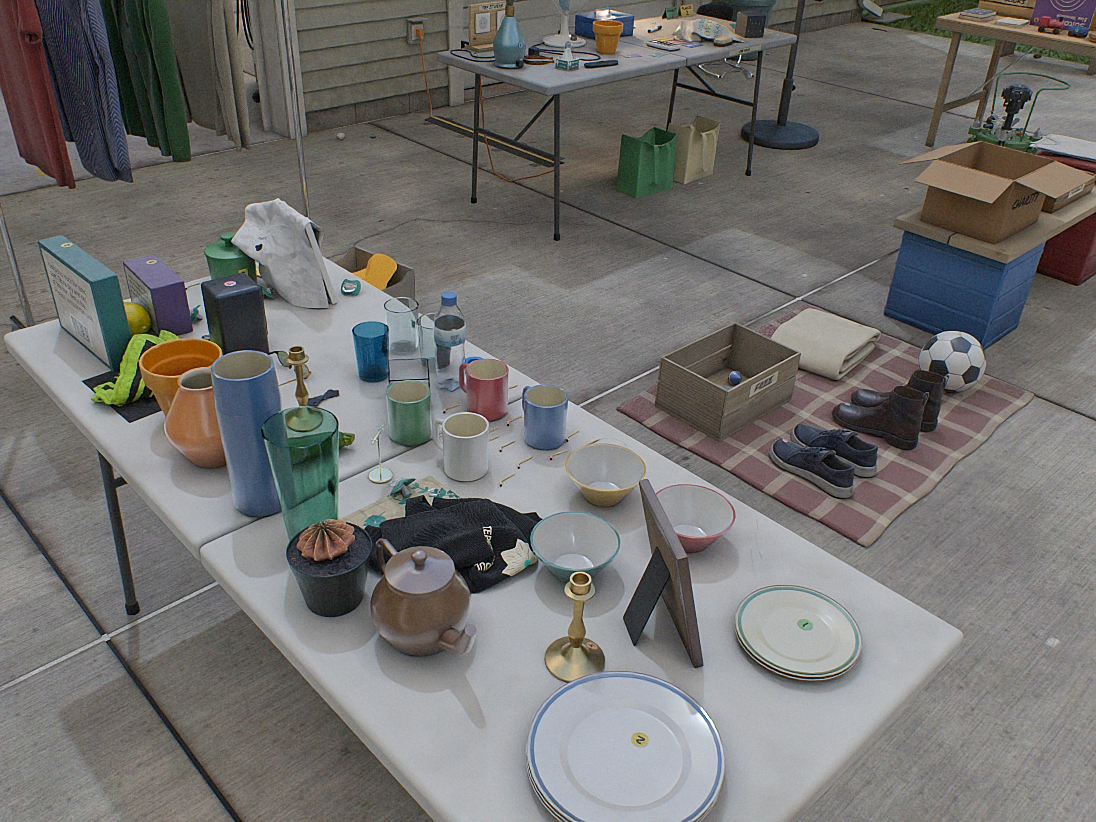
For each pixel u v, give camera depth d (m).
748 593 1.437
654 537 1.326
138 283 2.025
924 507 2.835
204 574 2.490
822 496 2.849
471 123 5.991
